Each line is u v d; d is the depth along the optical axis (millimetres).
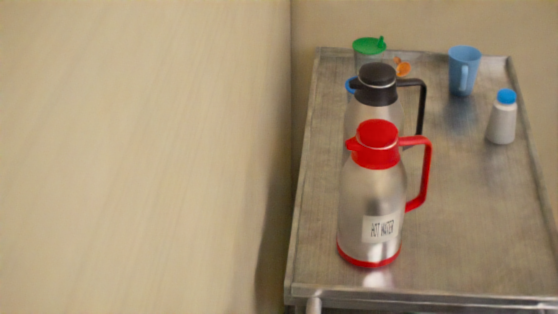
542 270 1342
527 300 1266
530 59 2102
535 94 2165
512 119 1611
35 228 369
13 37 333
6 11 324
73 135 420
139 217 571
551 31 2046
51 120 385
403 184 1284
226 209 1023
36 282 371
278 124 1825
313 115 1735
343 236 1353
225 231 1021
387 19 2073
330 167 1587
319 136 1672
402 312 1748
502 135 1627
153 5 585
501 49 2093
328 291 1297
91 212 456
